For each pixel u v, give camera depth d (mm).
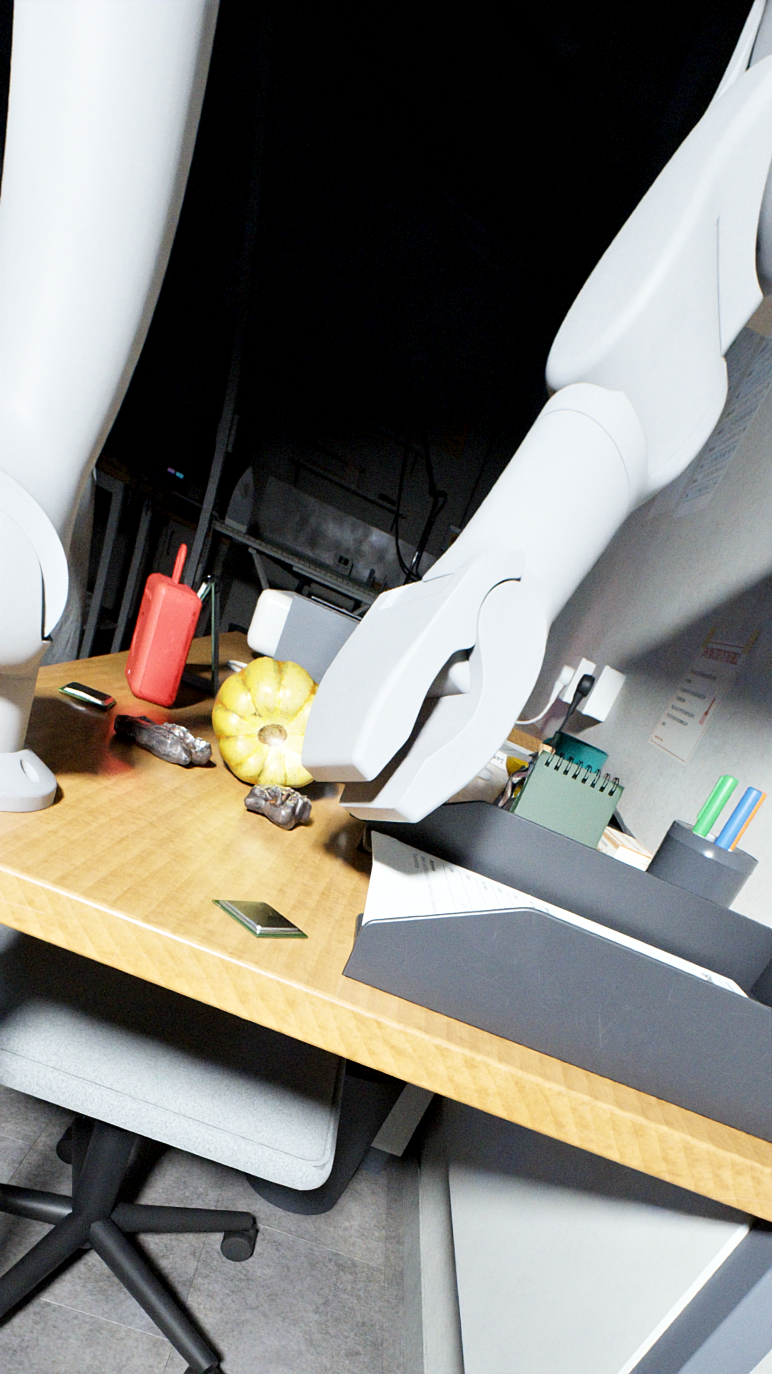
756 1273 515
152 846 485
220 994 415
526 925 419
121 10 348
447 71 5086
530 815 746
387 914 470
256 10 5522
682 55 4286
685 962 657
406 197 5648
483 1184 1023
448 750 434
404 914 482
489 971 433
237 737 644
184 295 5773
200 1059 884
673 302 422
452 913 419
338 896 541
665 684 1311
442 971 434
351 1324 1349
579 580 453
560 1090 430
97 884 413
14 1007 828
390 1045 423
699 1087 461
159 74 355
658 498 1780
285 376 5956
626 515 456
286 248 5743
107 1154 1081
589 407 427
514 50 4733
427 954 429
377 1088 1369
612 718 1522
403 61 5261
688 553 1443
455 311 5789
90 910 398
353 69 5539
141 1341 1169
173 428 6121
